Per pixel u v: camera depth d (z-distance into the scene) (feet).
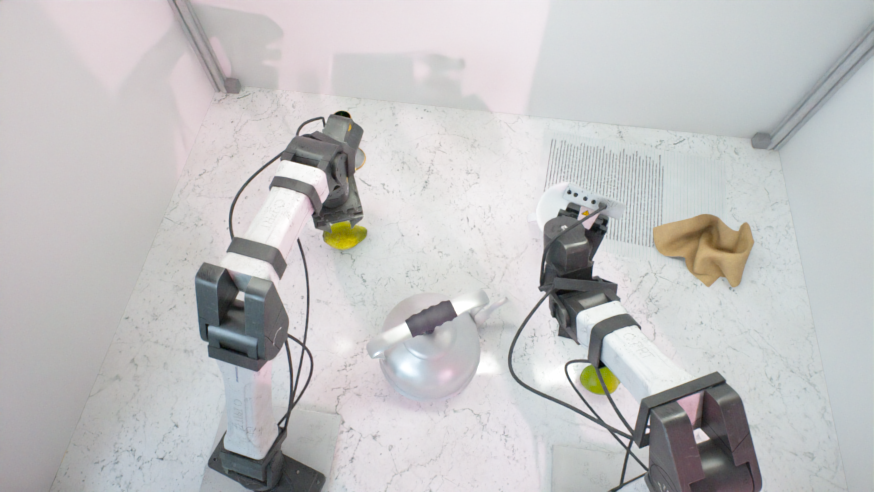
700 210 3.776
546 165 3.949
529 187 3.861
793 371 3.258
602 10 3.232
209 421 3.114
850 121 3.281
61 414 2.965
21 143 2.492
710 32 3.272
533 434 3.087
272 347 2.150
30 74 2.497
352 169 2.564
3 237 2.455
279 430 2.661
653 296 3.479
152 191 3.573
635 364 1.968
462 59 3.733
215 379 3.225
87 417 3.122
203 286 1.994
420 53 3.734
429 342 2.895
